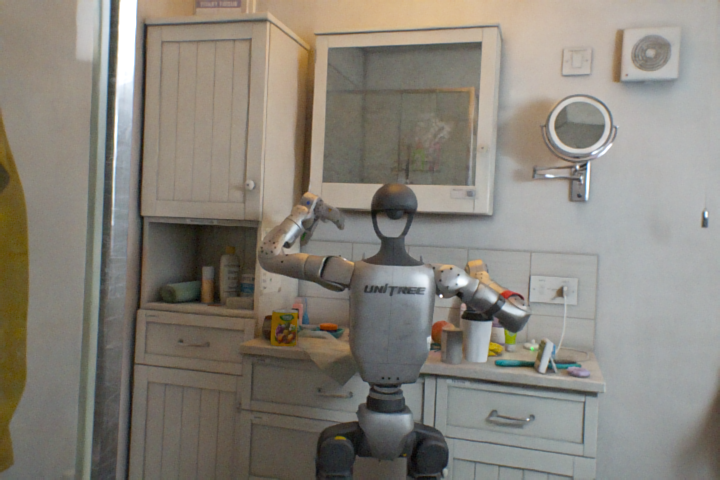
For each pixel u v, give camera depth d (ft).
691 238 6.473
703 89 6.447
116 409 2.171
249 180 6.449
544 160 6.870
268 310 6.822
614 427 6.674
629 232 6.633
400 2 7.320
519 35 6.947
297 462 6.121
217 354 6.675
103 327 2.102
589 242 6.742
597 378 5.382
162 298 7.081
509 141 6.974
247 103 6.581
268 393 6.207
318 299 7.569
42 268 5.710
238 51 6.609
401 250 5.057
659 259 6.554
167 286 7.053
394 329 4.958
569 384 5.318
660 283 6.552
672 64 6.382
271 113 6.664
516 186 6.952
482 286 5.094
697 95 6.461
